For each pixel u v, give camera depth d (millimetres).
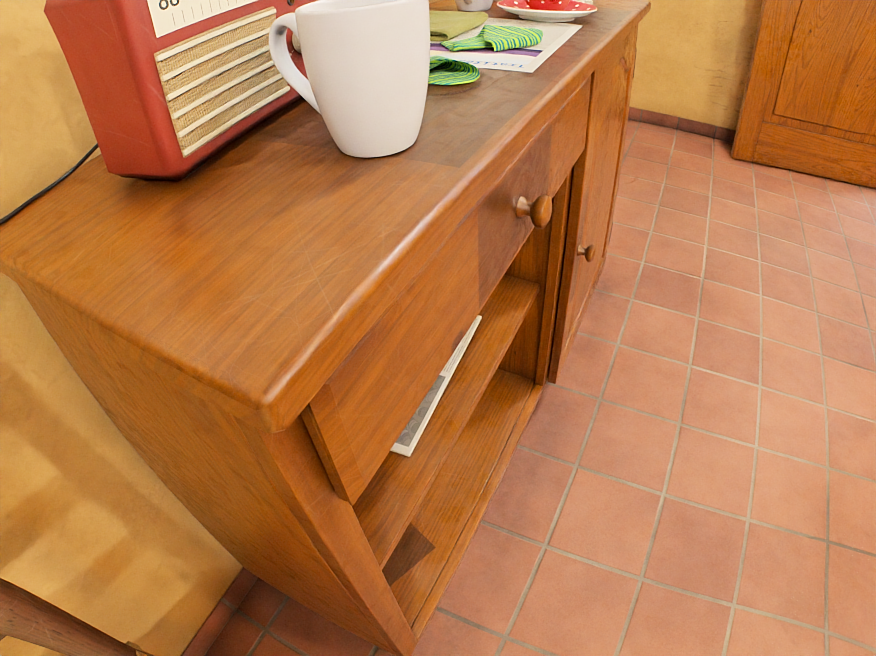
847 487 937
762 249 1611
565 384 1229
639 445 1087
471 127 358
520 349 1060
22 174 356
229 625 819
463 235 370
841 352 1238
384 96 287
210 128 319
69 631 339
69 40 250
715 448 1061
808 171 2044
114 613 562
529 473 1056
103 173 366
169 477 531
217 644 788
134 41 243
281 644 798
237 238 265
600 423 1139
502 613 841
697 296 1442
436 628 825
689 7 1963
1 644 425
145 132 284
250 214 283
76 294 240
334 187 299
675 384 1206
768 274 1508
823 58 1688
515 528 966
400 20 259
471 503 899
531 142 462
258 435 251
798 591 791
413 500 622
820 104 1820
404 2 254
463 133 350
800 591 790
